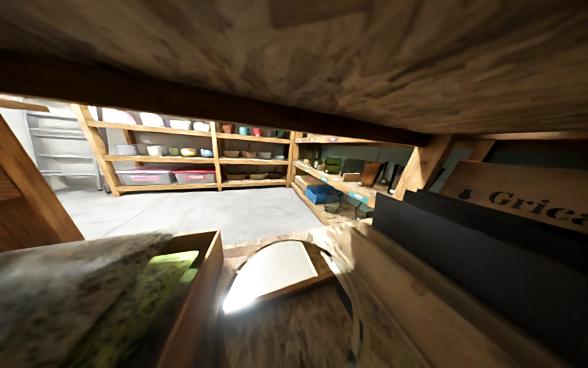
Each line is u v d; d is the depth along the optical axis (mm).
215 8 55
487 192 301
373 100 138
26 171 238
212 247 167
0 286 69
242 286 182
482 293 125
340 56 77
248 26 62
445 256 145
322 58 80
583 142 344
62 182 1257
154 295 112
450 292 140
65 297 71
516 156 444
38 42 86
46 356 57
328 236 309
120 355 82
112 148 1312
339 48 71
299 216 1089
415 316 138
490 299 121
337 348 132
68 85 111
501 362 90
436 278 151
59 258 89
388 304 166
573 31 53
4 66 98
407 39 62
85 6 58
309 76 101
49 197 265
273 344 132
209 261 155
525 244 137
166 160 1201
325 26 59
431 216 146
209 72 107
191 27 65
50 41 84
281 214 1098
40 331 60
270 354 125
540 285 93
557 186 232
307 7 51
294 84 116
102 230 765
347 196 1252
